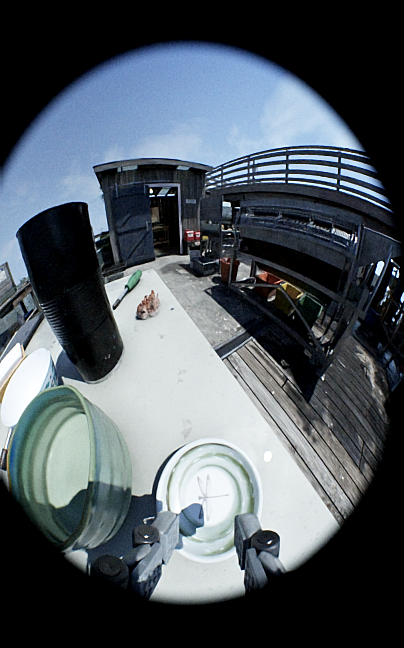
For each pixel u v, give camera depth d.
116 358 0.183
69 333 0.113
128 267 3.763
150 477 0.090
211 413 0.139
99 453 0.055
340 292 0.727
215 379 0.171
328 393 0.762
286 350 1.248
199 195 3.733
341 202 1.182
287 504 0.052
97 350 0.147
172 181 3.104
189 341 0.226
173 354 0.207
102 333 0.151
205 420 0.133
